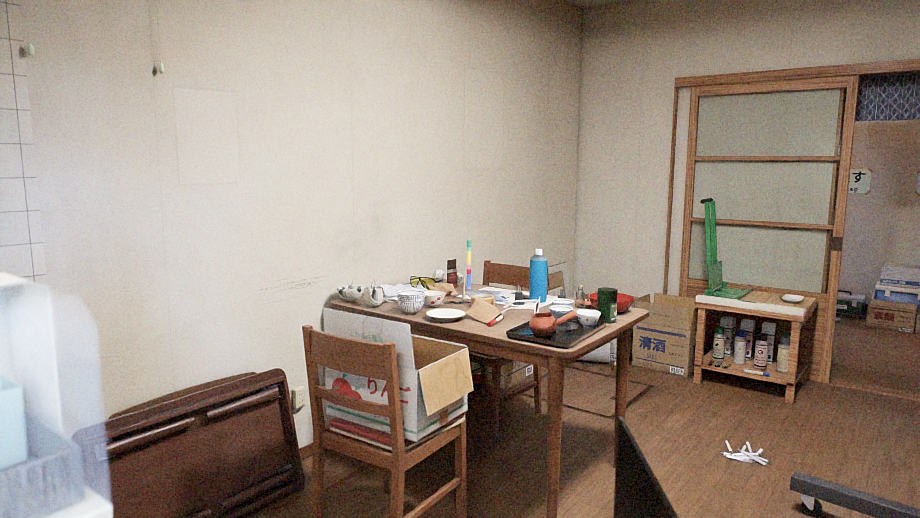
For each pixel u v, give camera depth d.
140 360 2.188
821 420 3.268
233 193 2.416
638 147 4.398
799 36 3.716
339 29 2.755
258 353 2.578
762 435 3.087
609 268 4.642
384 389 2.063
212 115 2.316
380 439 2.053
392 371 1.892
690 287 4.256
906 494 2.543
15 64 1.812
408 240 3.255
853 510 2.425
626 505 1.425
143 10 2.083
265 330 2.595
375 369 1.925
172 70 2.180
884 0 3.446
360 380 2.119
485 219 3.799
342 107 2.812
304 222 2.703
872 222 5.580
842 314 5.539
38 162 1.882
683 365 3.910
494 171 3.827
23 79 1.831
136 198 2.124
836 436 3.078
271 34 2.483
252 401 2.402
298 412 2.777
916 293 5.178
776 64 3.807
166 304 2.244
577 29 4.498
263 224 2.538
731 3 3.922
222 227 2.392
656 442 3.006
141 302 2.171
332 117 2.771
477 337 2.291
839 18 3.583
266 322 2.595
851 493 2.270
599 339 2.243
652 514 1.215
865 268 5.654
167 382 2.275
